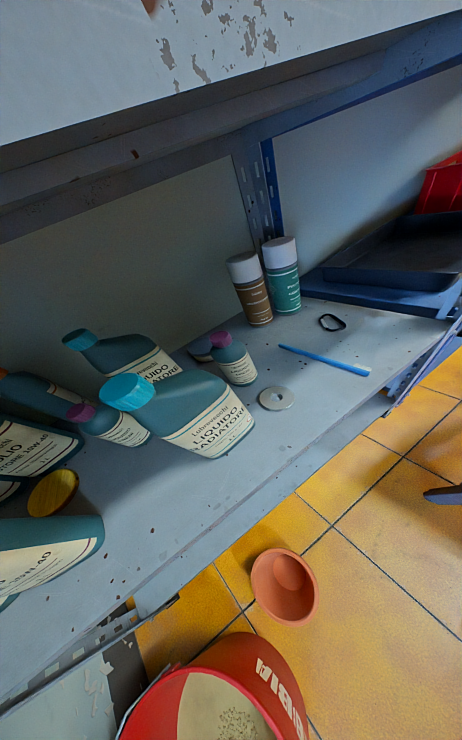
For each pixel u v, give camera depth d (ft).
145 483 1.126
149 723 1.185
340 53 0.595
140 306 1.575
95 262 1.274
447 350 2.493
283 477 2.041
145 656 1.729
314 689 1.416
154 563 0.871
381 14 0.165
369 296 1.703
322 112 0.970
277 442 1.080
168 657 1.691
